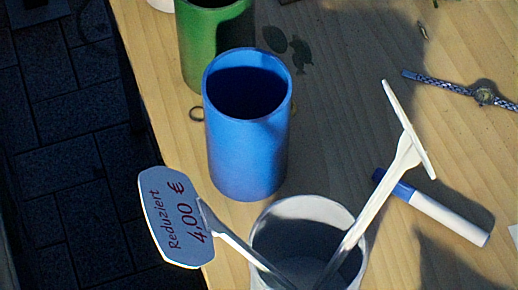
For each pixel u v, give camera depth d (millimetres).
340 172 1011
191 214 699
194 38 969
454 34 1103
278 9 1121
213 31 950
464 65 1081
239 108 983
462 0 1128
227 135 885
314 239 921
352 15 1117
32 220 1872
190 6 926
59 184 1913
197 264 673
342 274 942
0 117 1958
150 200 684
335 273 948
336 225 876
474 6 1124
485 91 1057
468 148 1026
